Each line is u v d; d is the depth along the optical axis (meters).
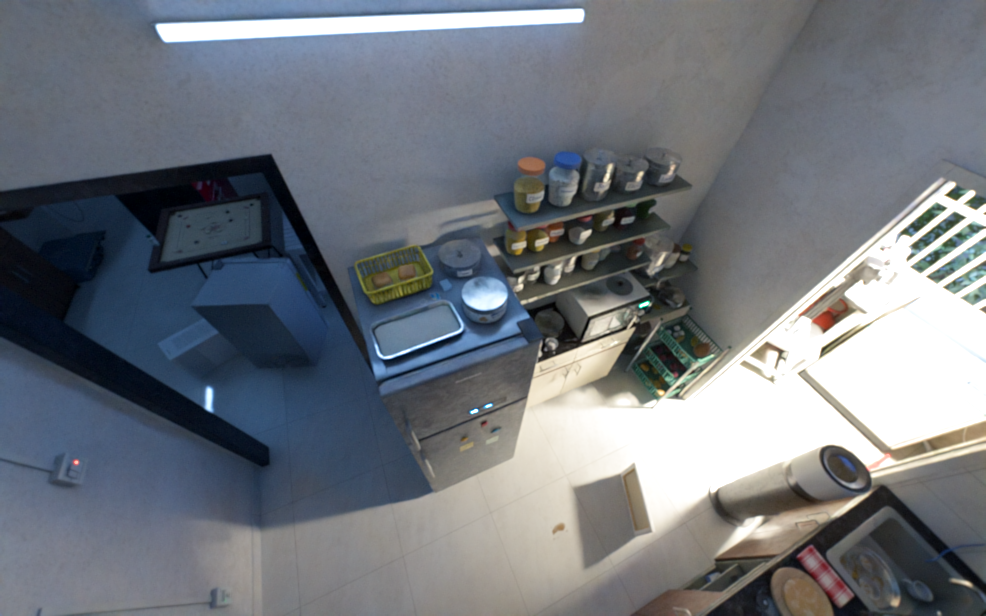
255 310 2.291
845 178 1.538
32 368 1.201
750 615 1.403
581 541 2.242
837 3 1.397
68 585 1.098
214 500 1.882
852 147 1.486
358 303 1.313
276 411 2.669
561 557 2.183
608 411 2.813
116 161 0.914
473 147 1.298
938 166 1.277
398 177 1.265
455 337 1.239
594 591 2.086
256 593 1.953
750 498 2.136
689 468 2.565
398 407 1.178
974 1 1.114
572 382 2.686
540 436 2.656
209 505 1.832
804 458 1.785
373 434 2.599
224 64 0.862
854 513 1.661
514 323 1.292
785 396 2.985
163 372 2.821
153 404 1.580
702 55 1.409
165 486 1.592
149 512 1.467
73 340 1.293
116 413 1.466
